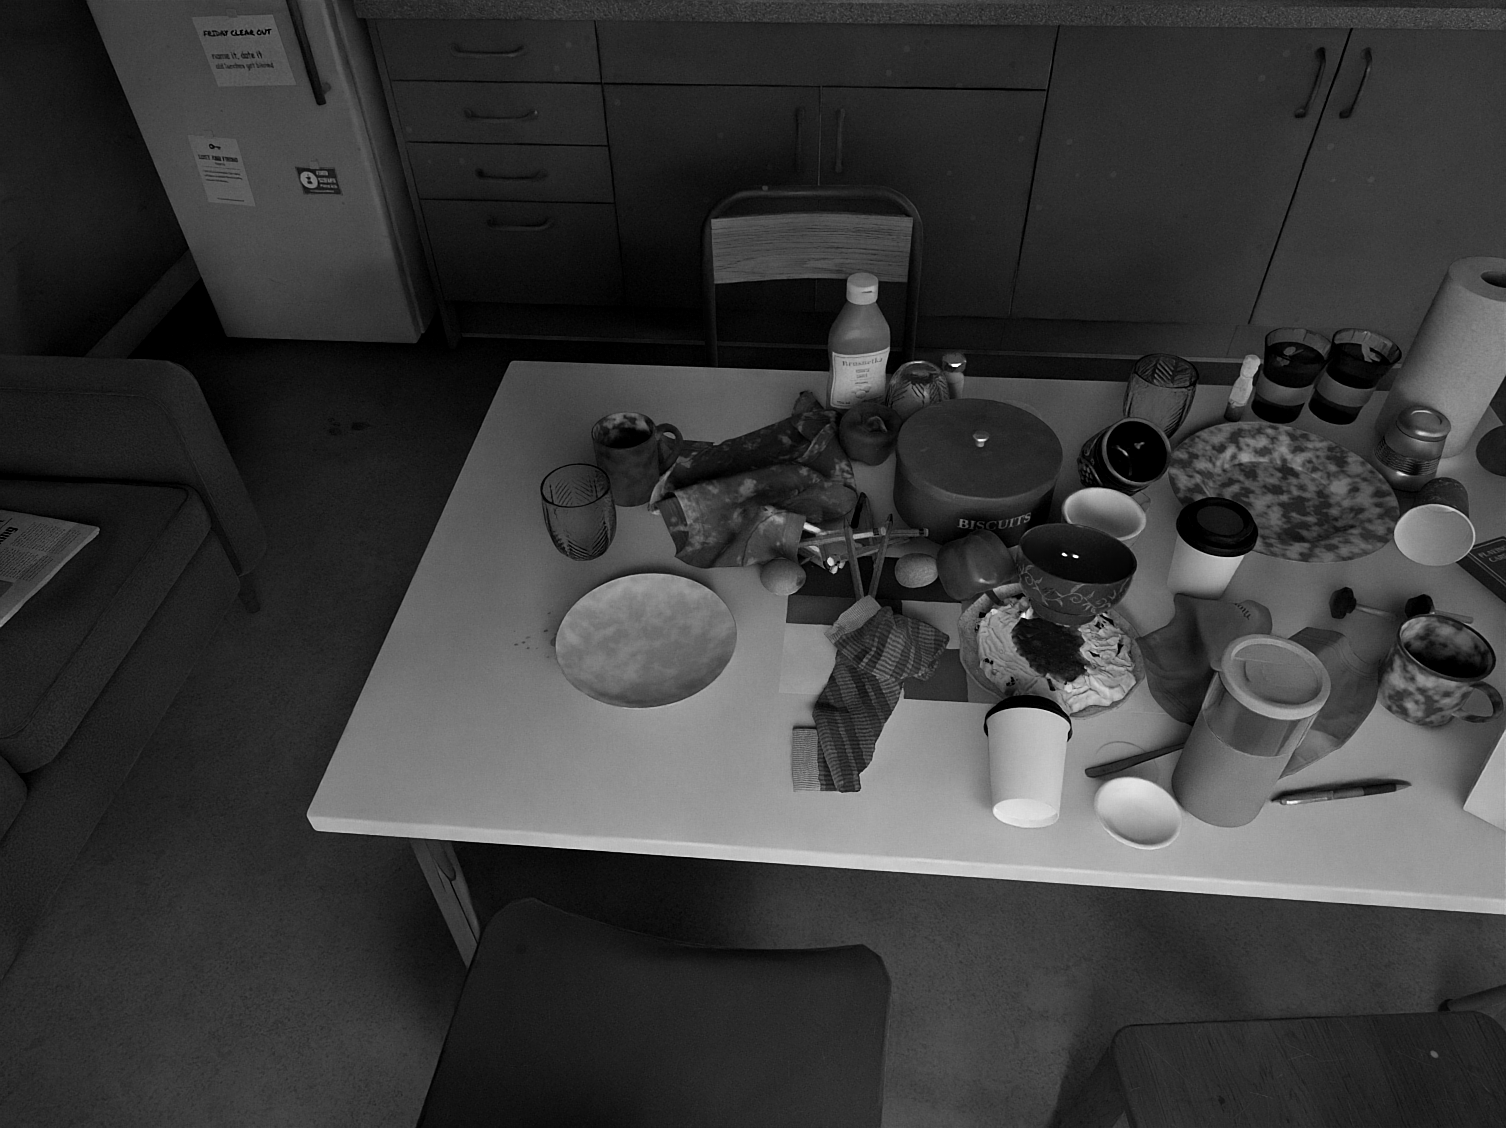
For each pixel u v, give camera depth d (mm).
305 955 1698
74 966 1691
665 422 1482
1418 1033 1135
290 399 2806
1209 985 1637
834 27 2298
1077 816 1017
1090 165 2456
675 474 1394
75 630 1639
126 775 1781
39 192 2626
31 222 2605
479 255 2757
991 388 1527
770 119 2448
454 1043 1126
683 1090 1112
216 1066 1576
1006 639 1145
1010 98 2368
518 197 2636
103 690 1721
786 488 1353
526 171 2587
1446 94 2283
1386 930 1696
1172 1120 1077
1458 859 978
